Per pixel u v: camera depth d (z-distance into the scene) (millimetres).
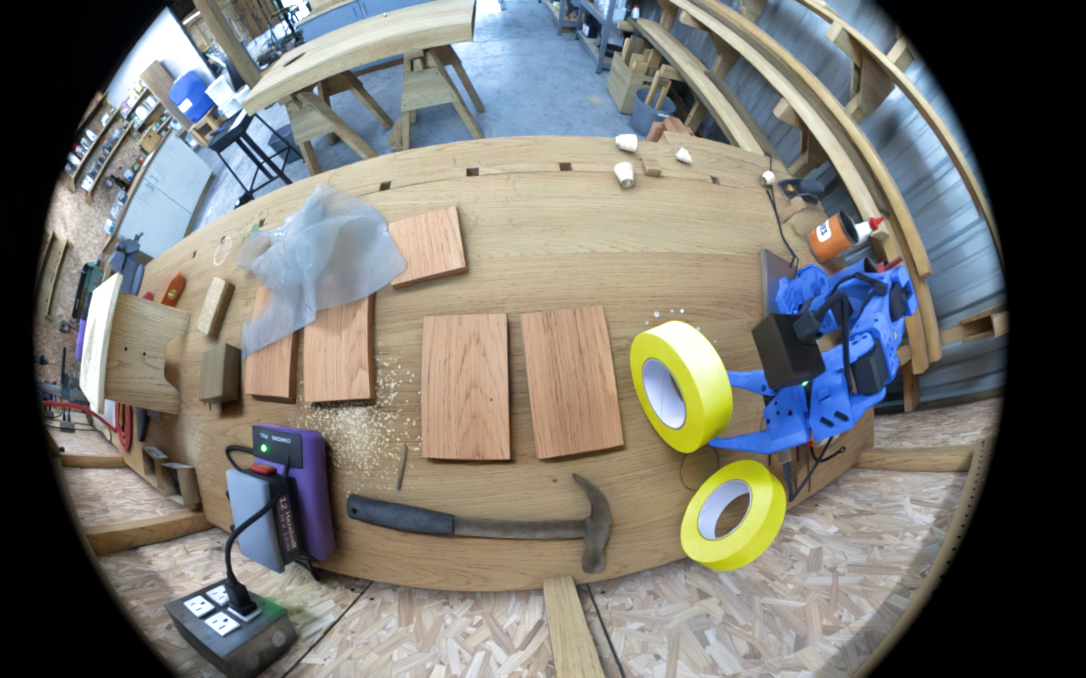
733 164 444
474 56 1867
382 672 128
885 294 117
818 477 302
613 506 312
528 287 375
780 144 880
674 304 371
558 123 1602
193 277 390
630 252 388
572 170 422
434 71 961
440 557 295
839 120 353
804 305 298
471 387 329
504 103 1657
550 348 340
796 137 760
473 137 1443
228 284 361
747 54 490
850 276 205
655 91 1328
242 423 326
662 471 321
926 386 296
